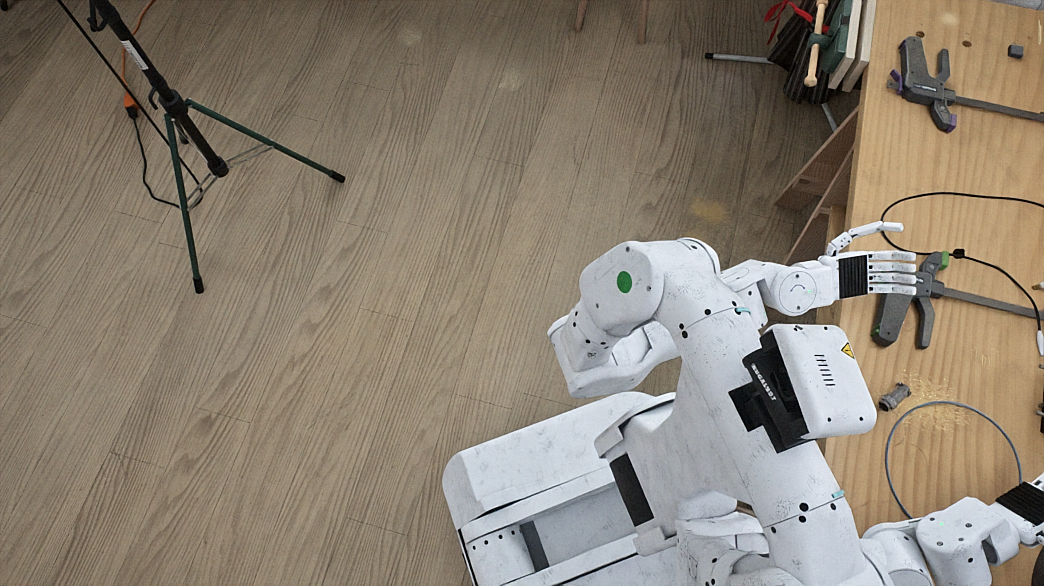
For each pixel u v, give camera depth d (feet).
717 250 7.836
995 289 4.612
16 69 8.772
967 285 4.622
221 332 7.489
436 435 7.081
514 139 8.380
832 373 2.614
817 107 8.543
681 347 3.132
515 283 7.693
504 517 5.581
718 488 3.162
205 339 7.460
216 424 7.126
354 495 6.866
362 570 6.614
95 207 8.049
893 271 4.545
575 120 8.479
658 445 3.694
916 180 4.916
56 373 7.325
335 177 8.036
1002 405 4.327
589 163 8.256
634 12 9.094
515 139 8.380
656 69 8.757
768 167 8.232
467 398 7.221
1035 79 5.234
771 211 8.017
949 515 3.575
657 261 3.180
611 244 7.866
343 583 6.573
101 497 6.863
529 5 9.140
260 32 8.982
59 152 8.323
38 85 8.682
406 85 8.673
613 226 7.949
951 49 5.338
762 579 2.828
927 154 4.995
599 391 4.069
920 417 4.300
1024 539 3.495
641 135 8.398
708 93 8.622
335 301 7.618
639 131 8.419
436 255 7.819
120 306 7.600
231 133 8.418
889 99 5.170
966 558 3.420
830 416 2.508
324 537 6.723
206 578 6.590
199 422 7.133
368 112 8.526
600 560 5.369
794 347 2.584
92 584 6.573
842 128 6.056
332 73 8.742
